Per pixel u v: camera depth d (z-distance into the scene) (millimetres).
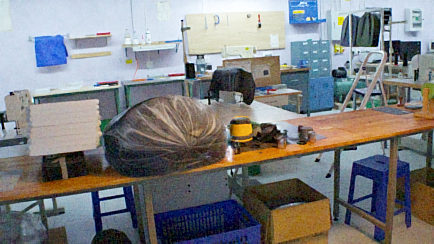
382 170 2280
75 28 5342
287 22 6374
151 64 5743
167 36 5783
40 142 1566
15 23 5070
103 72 5573
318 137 1957
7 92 5187
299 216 2101
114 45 5558
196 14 5830
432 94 2164
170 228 2292
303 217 2108
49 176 1530
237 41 6113
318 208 2134
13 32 5081
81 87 5278
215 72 3234
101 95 5620
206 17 5887
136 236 2601
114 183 1522
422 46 7426
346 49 6838
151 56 5759
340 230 2486
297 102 3959
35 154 1552
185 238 2365
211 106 3114
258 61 4193
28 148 1549
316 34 6588
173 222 2291
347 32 4778
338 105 6469
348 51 6859
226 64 4081
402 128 2017
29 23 5130
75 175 1579
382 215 2287
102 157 1854
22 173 1665
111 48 5552
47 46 5164
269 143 1911
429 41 7361
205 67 5685
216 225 2389
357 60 6955
